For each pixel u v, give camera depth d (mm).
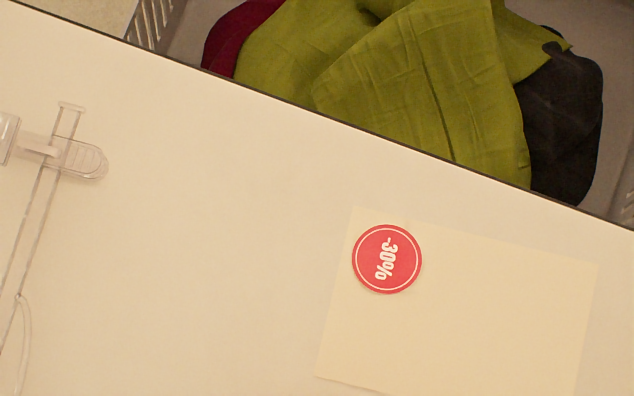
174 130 882
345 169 883
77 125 879
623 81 1572
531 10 1582
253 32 1505
